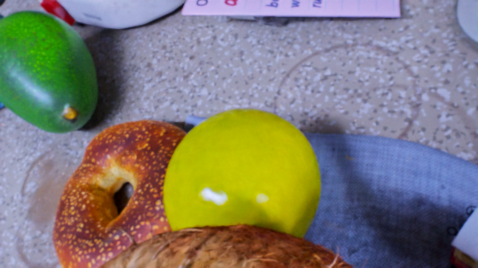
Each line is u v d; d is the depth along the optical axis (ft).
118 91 1.037
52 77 0.873
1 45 0.888
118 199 0.886
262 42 0.955
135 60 1.069
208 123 0.620
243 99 0.898
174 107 0.953
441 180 0.682
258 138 0.576
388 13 0.821
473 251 0.517
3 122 1.130
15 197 0.988
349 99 0.813
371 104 0.793
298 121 0.829
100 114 1.021
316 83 0.856
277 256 0.346
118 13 1.058
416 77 0.788
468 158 0.690
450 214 0.655
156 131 0.821
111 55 1.109
